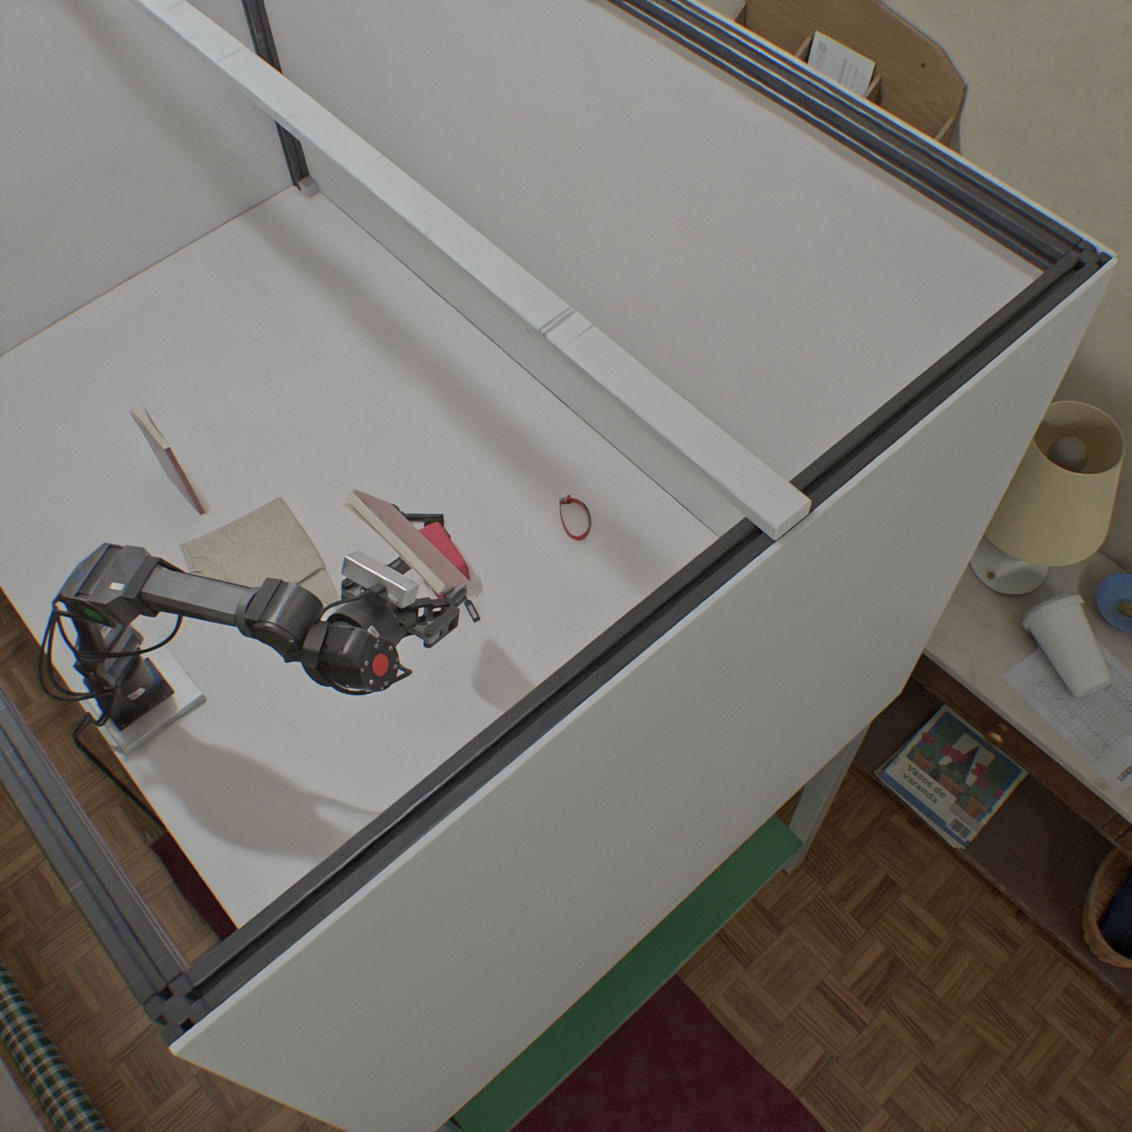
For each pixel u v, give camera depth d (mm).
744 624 846
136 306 2106
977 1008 2207
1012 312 894
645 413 831
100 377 2015
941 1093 2125
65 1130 2069
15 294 1993
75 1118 2078
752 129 1178
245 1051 697
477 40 1483
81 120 1865
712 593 768
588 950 1261
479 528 1815
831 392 1341
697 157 1276
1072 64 1356
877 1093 2131
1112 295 1525
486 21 1439
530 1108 1947
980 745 2283
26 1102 2159
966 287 1077
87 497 1874
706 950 2288
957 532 1170
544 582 1757
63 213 1957
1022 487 1573
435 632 1282
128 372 2019
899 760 2272
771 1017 2215
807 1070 2160
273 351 2033
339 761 1611
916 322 1159
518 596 1746
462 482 1865
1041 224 950
